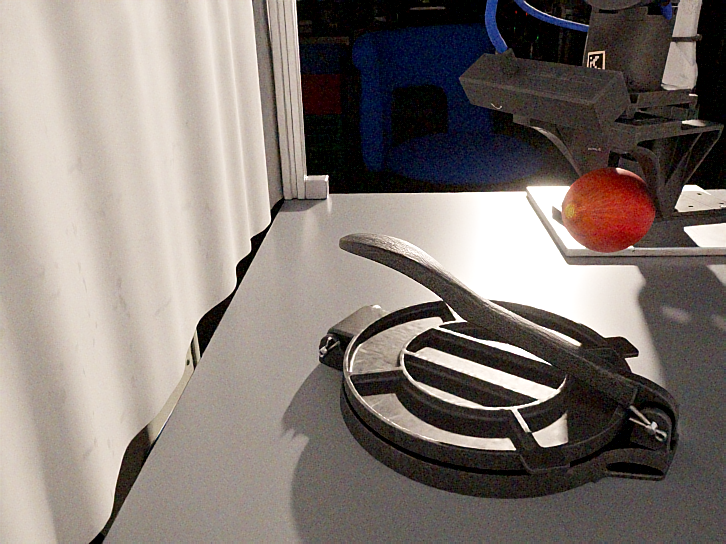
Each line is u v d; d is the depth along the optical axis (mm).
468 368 435
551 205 794
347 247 453
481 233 737
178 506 355
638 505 349
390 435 373
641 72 449
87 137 345
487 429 375
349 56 3573
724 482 365
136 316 400
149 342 417
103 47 356
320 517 345
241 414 430
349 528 337
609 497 355
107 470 353
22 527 278
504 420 382
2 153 260
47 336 291
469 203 841
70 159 333
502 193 879
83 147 343
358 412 397
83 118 341
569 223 512
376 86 2338
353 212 816
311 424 418
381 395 408
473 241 714
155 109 439
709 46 4310
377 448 383
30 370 285
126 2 381
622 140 429
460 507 349
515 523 339
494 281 616
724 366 473
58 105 321
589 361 382
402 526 338
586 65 470
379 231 750
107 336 374
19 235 271
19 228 271
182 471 380
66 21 325
